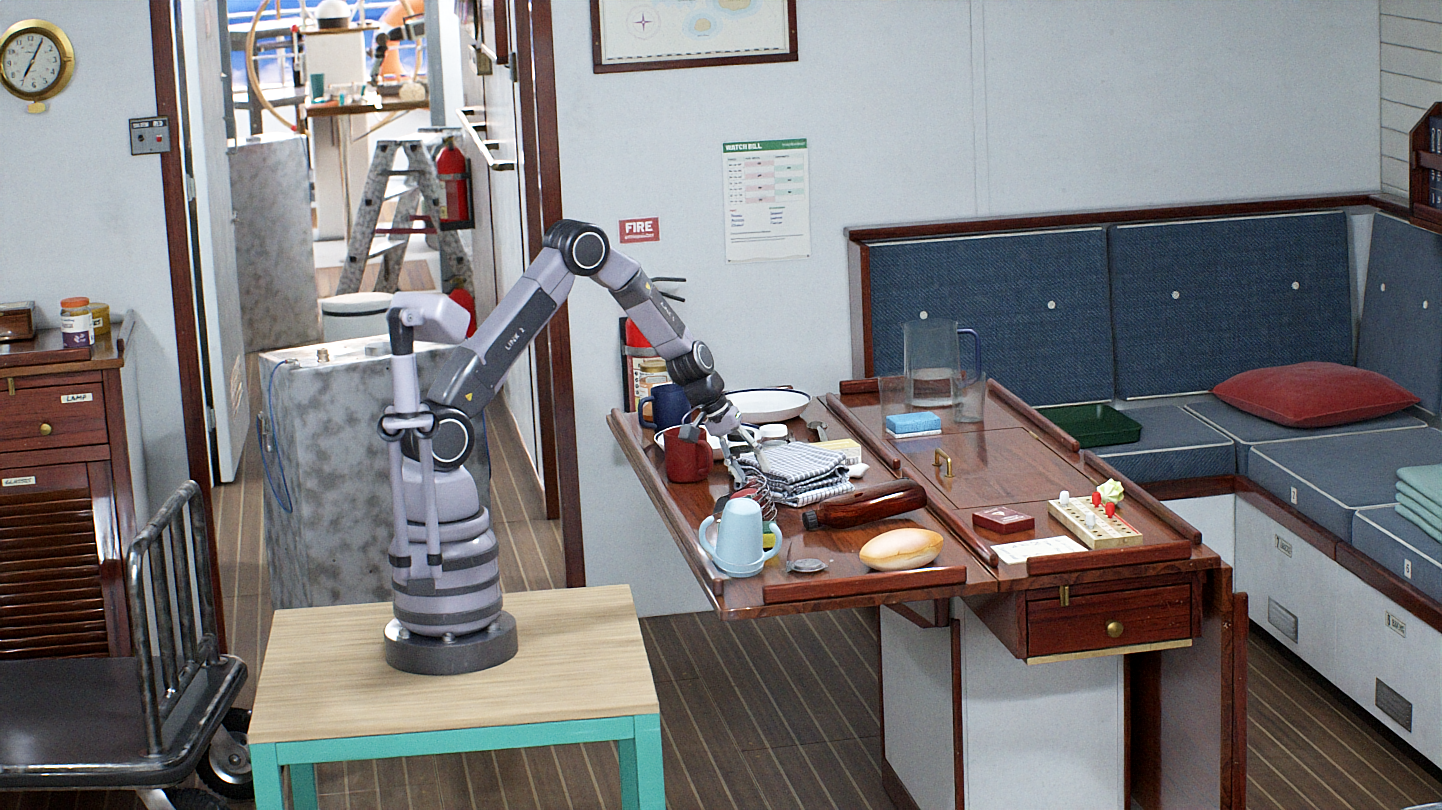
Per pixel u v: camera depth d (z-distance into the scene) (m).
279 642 3.789
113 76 5.642
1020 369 6.176
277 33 12.994
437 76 10.632
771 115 6.015
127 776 4.444
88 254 5.712
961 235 6.135
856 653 5.868
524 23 6.823
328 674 3.633
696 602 6.224
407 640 3.638
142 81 5.660
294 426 5.286
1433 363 5.954
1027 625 3.948
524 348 3.676
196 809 4.548
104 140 5.667
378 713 3.461
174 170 5.714
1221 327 6.282
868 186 6.105
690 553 4.093
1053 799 4.450
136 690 4.863
